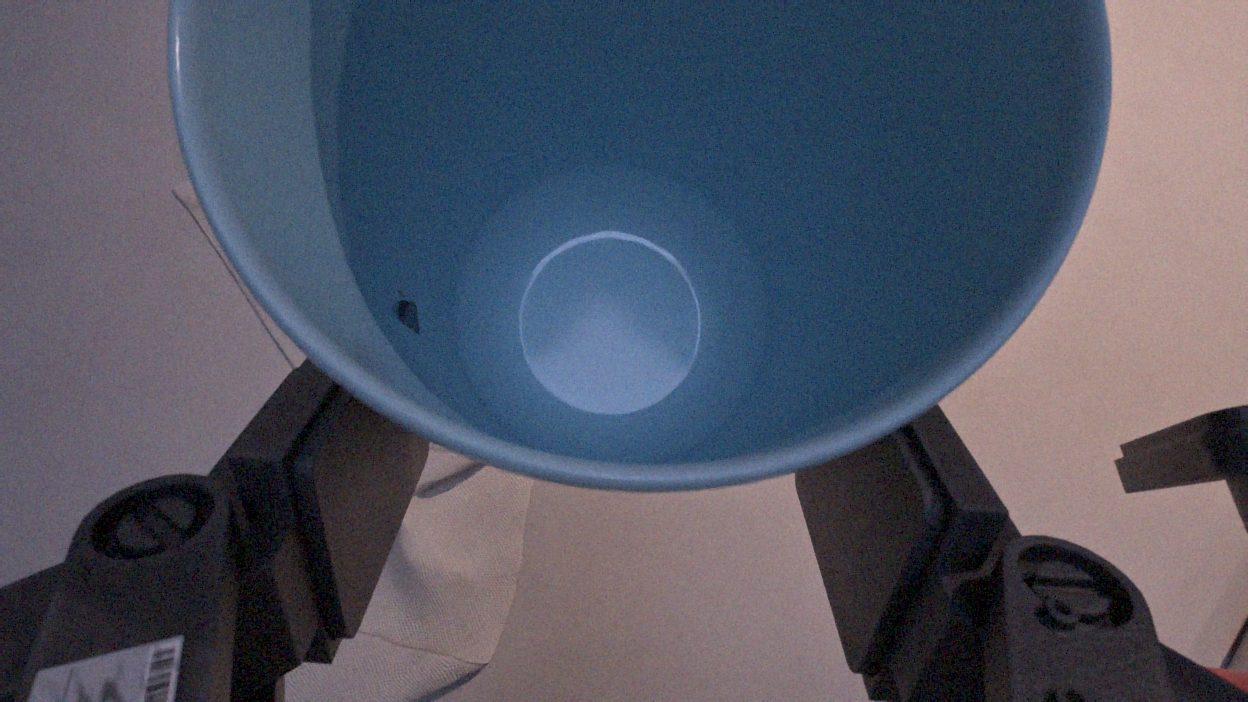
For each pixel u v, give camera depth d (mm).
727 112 112
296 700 367
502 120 113
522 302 148
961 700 67
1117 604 62
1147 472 90
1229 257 531
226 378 424
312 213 67
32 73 475
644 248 151
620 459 135
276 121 61
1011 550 64
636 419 144
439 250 120
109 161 460
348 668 372
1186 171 553
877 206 87
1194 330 507
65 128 464
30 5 491
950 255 65
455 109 101
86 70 480
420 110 93
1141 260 522
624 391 145
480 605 395
